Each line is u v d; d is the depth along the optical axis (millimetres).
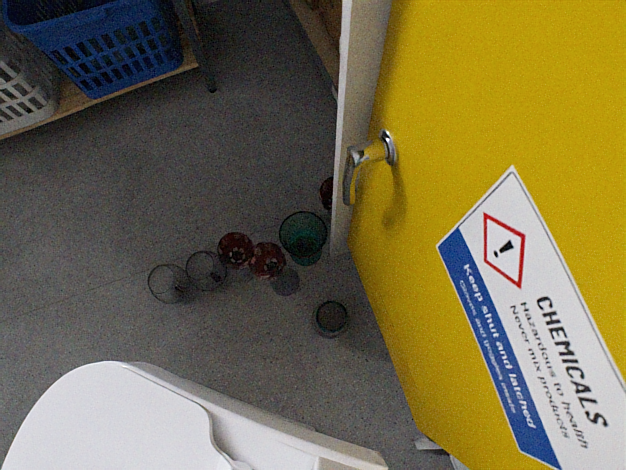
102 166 1013
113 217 953
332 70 925
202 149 1020
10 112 850
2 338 838
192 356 827
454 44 184
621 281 127
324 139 1023
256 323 853
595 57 108
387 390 797
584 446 177
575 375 170
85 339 839
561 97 128
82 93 949
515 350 229
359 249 677
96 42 948
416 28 215
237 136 1033
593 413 163
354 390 799
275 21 1214
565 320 169
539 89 138
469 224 245
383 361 820
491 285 240
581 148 128
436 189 280
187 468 411
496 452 306
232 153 1013
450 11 175
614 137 112
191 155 1015
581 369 164
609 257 130
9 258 917
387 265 513
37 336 840
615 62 103
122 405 441
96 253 918
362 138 420
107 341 838
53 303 871
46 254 919
